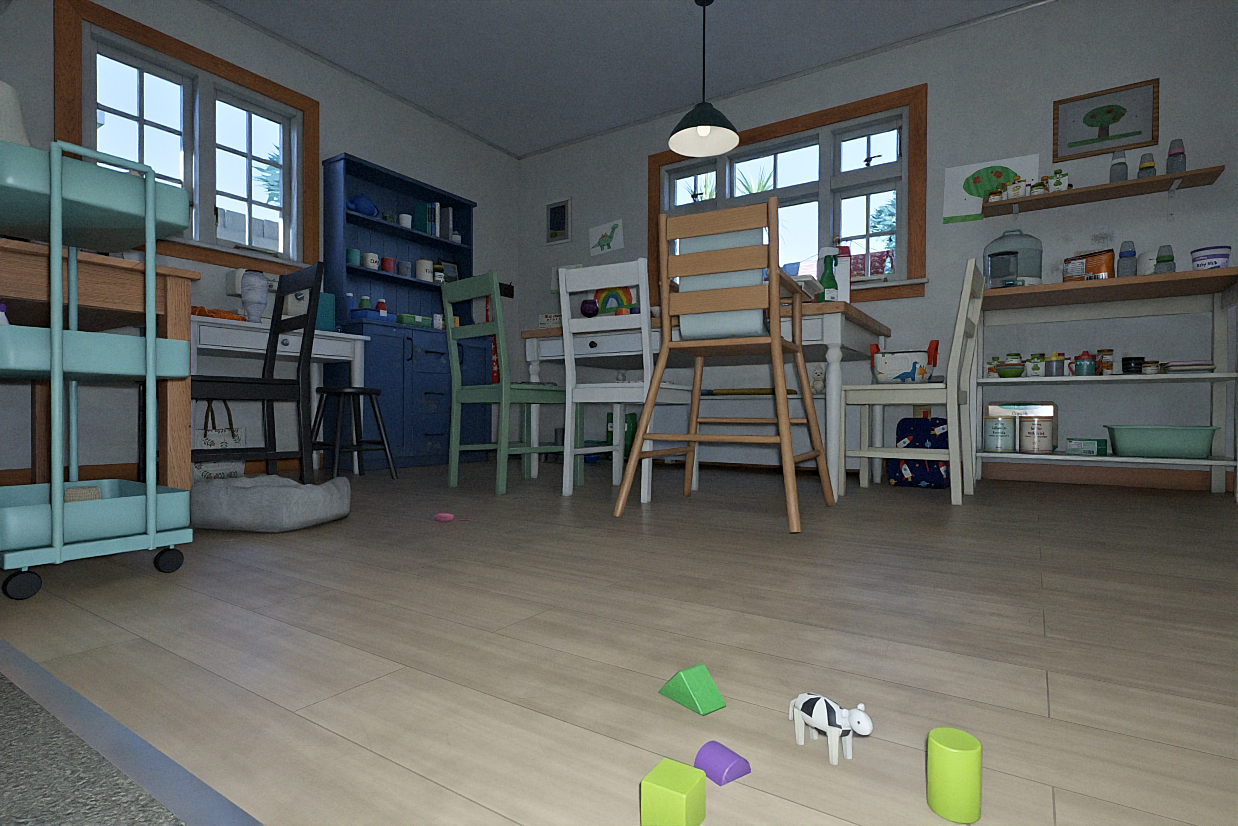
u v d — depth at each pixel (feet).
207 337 8.927
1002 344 10.481
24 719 2.168
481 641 2.932
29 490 4.538
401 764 1.903
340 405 9.511
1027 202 9.829
